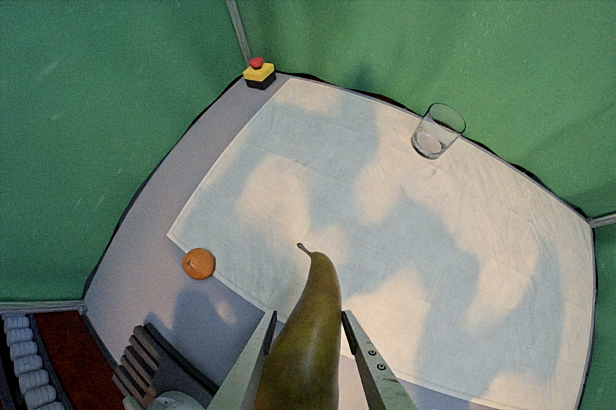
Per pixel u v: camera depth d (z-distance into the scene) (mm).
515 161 322
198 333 265
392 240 300
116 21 175
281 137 398
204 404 183
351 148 373
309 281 115
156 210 361
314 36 366
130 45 220
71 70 155
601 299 164
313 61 438
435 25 223
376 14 253
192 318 275
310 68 466
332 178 351
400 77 360
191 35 312
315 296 102
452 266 271
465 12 173
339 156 368
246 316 274
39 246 189
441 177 334
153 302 287
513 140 290
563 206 274
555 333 182
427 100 357
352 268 290
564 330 178
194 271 260
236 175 371
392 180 340
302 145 385
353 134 387
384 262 288
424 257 283
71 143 207
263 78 440
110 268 317
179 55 315
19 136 126
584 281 200
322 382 68
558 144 221
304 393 62
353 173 352
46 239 201
